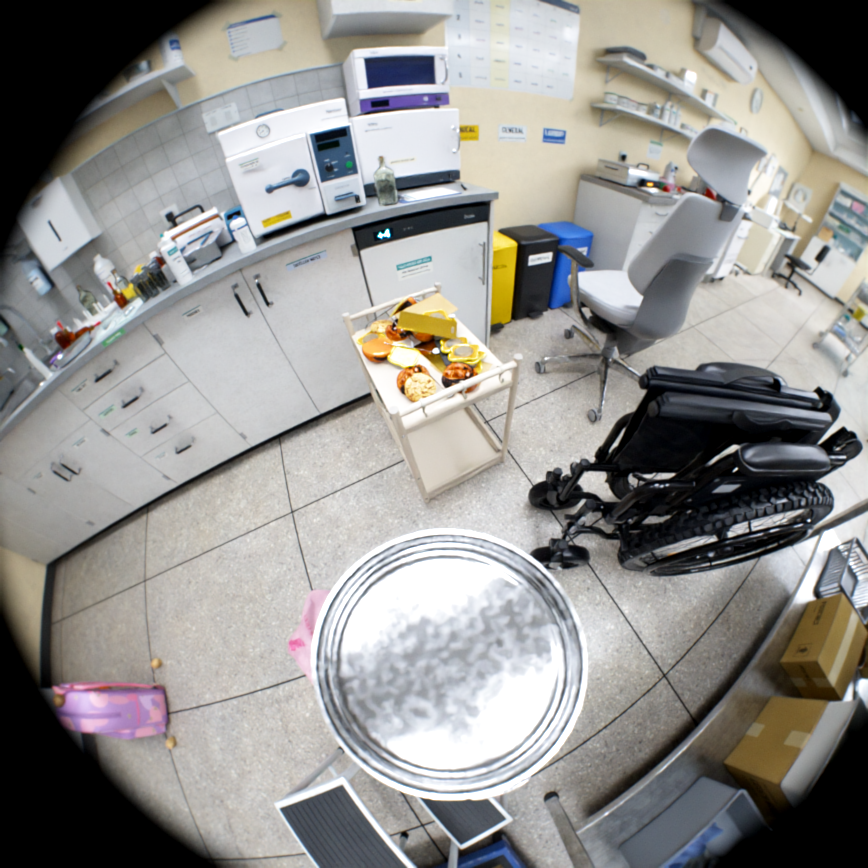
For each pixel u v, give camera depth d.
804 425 0.377
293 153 0.577
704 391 0.429
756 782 0.264
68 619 0.658
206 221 0.712
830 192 2.184
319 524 1.127
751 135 1.582
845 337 1.678
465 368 0.826
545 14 0.644
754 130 1.530
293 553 1.051
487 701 0.321
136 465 0.898
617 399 1.483
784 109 1.305
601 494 1.181
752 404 0.380
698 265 0.747
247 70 0.491
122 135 0.381
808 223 2.896
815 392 0.420
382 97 0.678
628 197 1.346
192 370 0.838
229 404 1.030
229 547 1.045
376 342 0.925
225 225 0.806
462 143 1.148
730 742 0.417
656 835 0.275
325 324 1.040
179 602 0.872
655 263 0.801
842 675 0.328
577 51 0.842
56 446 0.572
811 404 0.405
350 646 0.364
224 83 0.484
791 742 0.272
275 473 1.266
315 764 0.591
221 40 0.343
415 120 0.772
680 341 1.804
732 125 1.445
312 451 1.336
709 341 1.826
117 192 0.513
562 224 1.647
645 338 1.050
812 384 1.595
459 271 1.162
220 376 0.927
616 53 0.811
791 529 0.439
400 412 0.719
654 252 0.769
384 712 0.309
